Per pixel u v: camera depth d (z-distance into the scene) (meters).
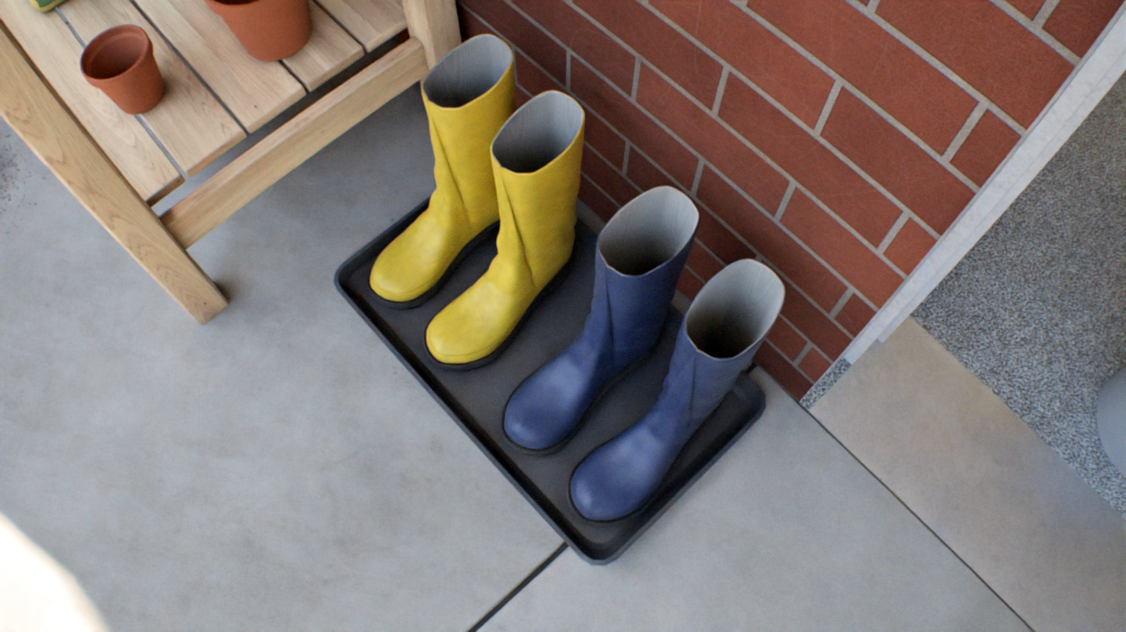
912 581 1.099
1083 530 1.118
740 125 0.870
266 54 1.141
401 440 1.186
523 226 1.063
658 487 1.137
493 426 1.192
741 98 0.837
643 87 0.970
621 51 0.953
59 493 1.144
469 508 1.146
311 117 1.142
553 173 0.972
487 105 1.010
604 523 1.108
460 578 1.106
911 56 0.621
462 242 1.268
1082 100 0.628
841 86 0.709
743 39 0.771
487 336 1.198
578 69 1.061
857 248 0.850
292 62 1.160
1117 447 1.128
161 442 1.180
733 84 0.831
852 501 1.148
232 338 1.251
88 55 1.059
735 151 0.911
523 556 1.119
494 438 1.184
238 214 1.343
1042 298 1.282
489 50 1.039
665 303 1.036
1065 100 0.642
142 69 1.049
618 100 1.036
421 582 1.103
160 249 1.066
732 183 0.960
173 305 1.274
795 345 1.102
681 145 0.992
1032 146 0.705
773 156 0.861
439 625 1.079
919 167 0.698
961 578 1.099
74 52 1.181
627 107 1.031
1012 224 1.340
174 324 1.260
